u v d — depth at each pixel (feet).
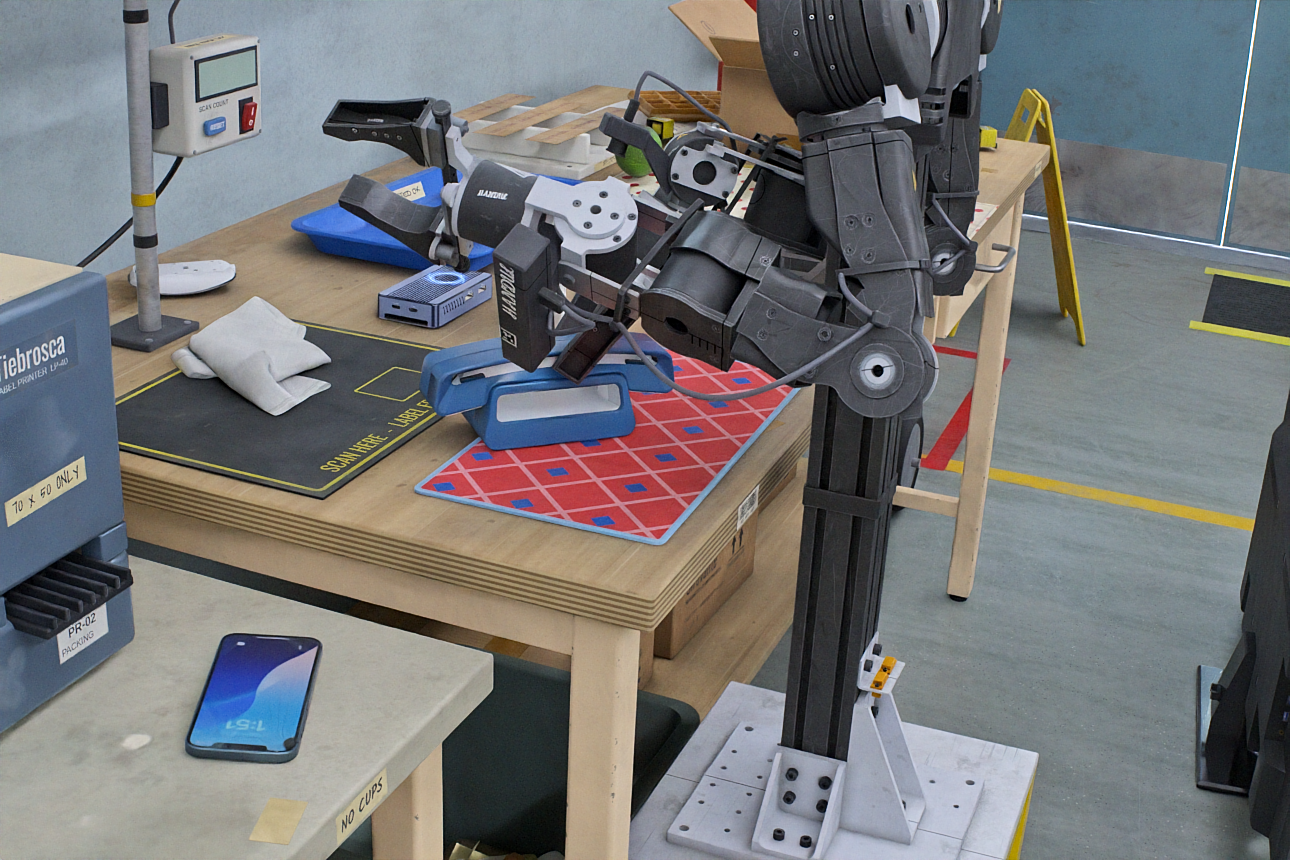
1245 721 8.150
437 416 4.584
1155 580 9.712
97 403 3.370
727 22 8.036
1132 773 7.772
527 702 5.752
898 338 3.337
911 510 10.502
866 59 3.323
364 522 3.957
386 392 4.736
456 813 6.011
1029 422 12.029
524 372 4.371
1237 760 7.810
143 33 4.741
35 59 5.229
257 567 4.238
